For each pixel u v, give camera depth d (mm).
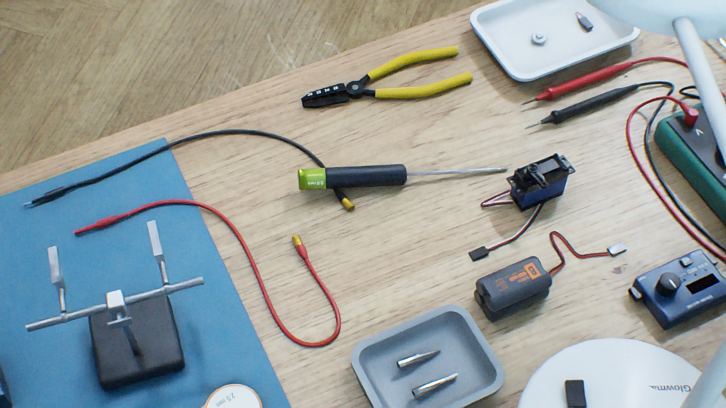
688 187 809
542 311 743
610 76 876
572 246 777
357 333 734
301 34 1954
